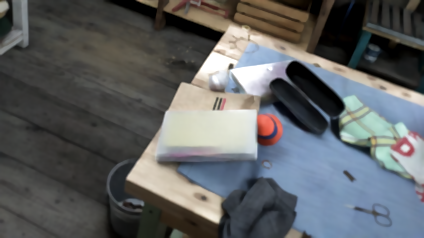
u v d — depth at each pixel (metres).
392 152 0.958
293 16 2.533
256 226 0.750
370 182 0.898
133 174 0.816
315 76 1.018
